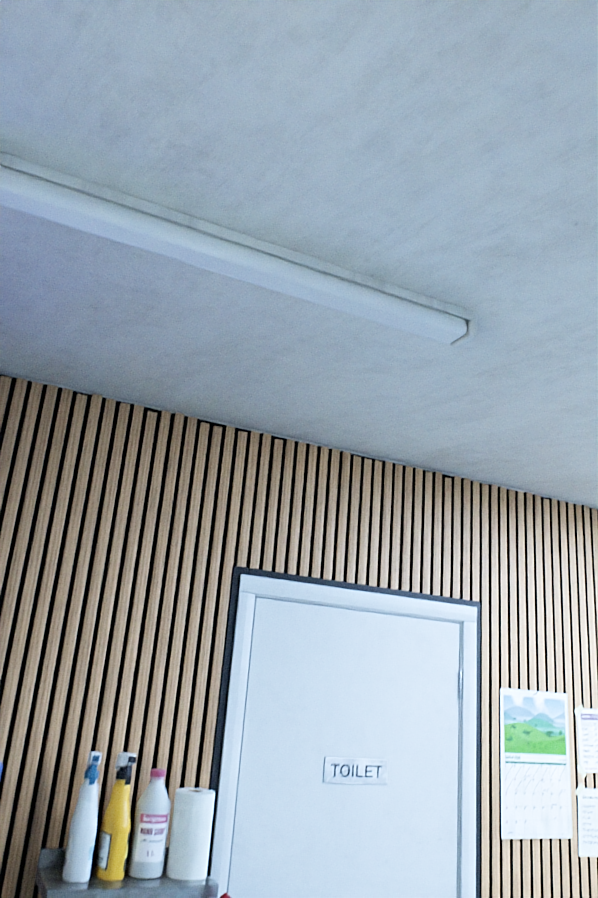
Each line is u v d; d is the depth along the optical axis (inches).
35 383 80.00
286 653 84.98
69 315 64.64
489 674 97.00
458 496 101.59
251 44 35.27
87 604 76.62
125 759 69.47
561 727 99.11
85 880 65.16
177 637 79.84
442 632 95.02
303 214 47.85
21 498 76.83
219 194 46.55
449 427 84.25
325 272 52.82
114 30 35.13
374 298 53.79
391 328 62.10
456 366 68.31
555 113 37.88
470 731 92.42
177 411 86.99
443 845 87.57
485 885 88.54
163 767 75.87
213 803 72.00
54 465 78.70
